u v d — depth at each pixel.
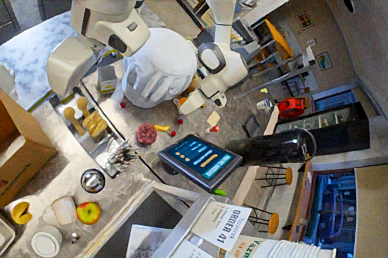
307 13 2.823
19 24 0.515
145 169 0.517
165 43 0.352
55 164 0.332
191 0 2.043
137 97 0.480
